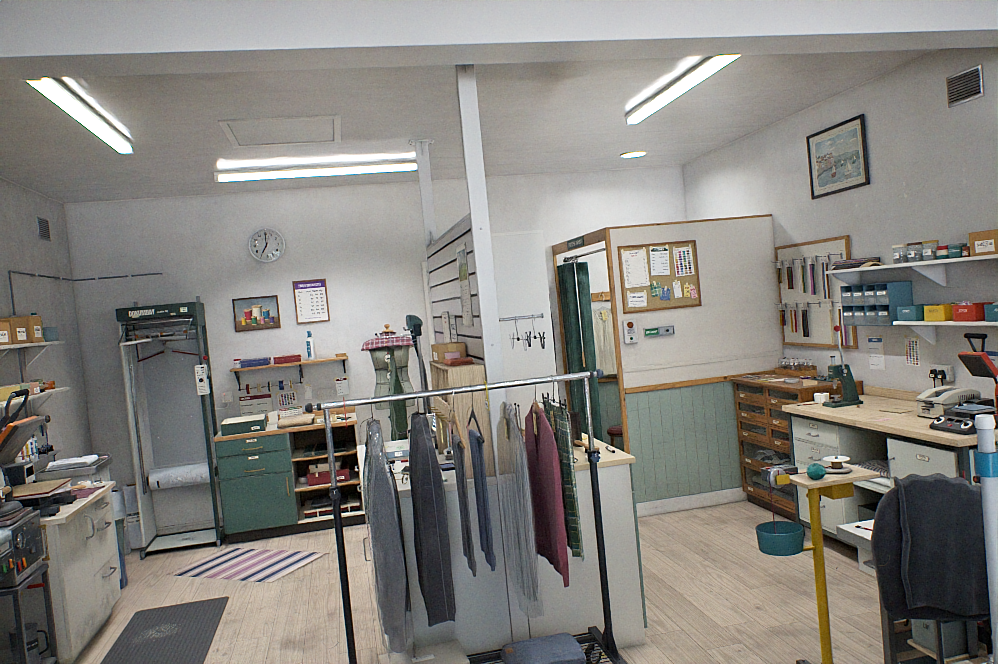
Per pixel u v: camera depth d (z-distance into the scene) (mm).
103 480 5169
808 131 5528
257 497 6237
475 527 3599
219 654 4139
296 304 6793
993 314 3899
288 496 6286
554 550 3228
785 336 6043
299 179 6354
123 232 6511
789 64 4321
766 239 6085
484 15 2844
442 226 7058
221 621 4606
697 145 6563
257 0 2682
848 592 4152
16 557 3619
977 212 4165
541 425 3240
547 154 6312
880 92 4786
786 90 4921
